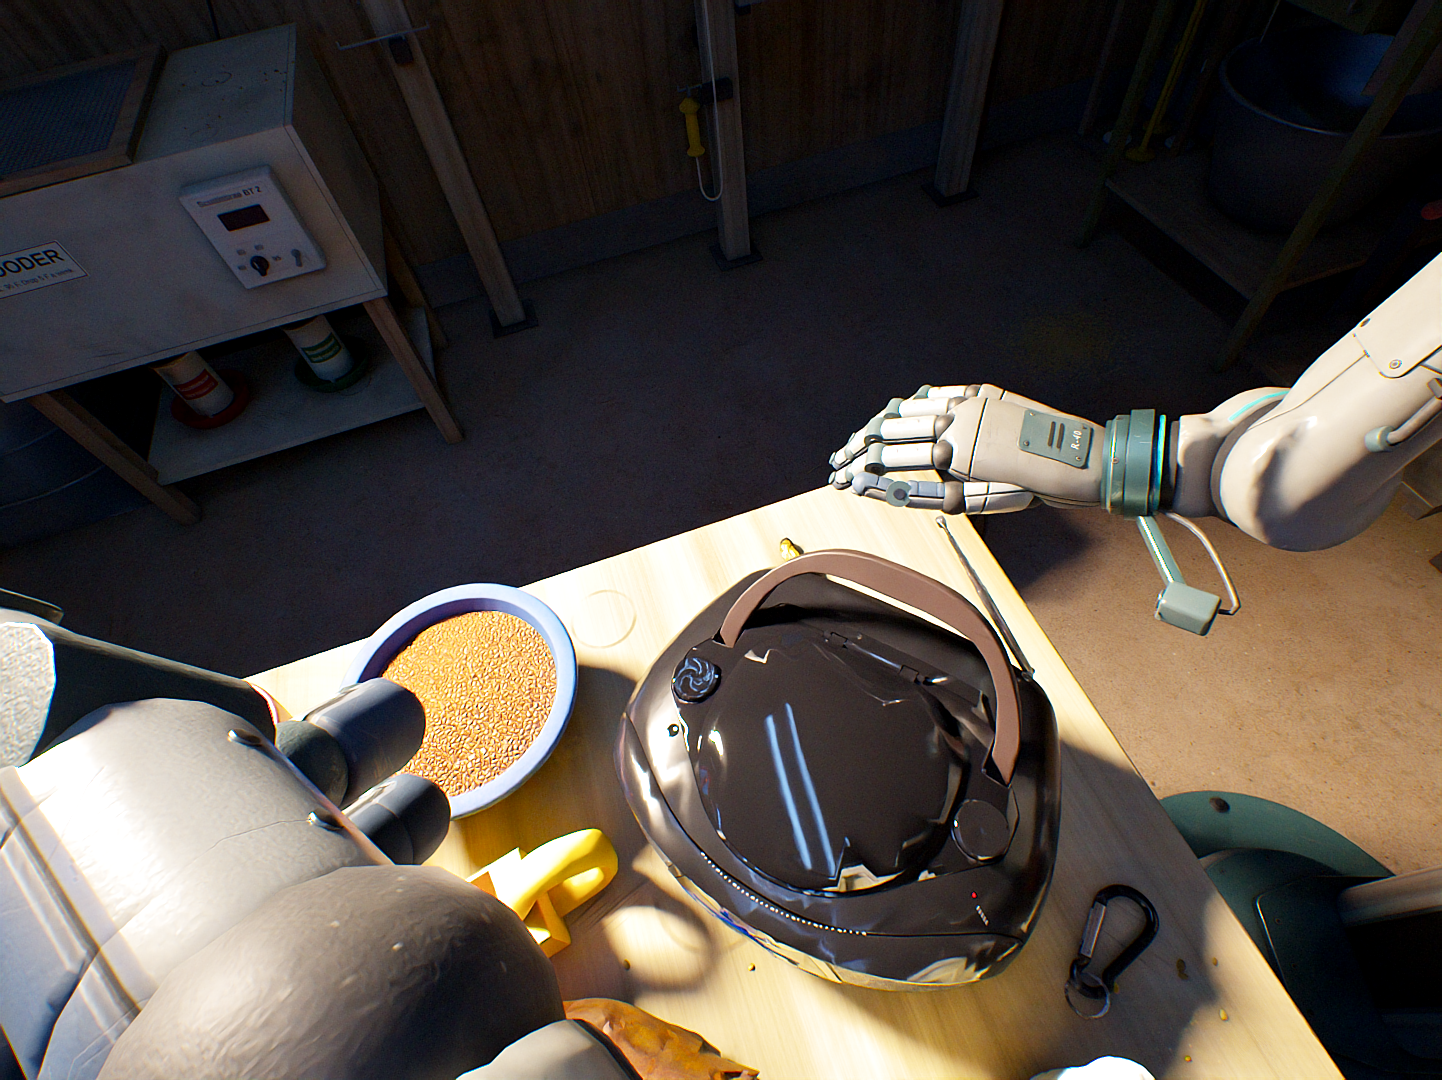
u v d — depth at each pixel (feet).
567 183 7.022
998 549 5.259
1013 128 8.119
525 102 6.356
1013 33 7.273
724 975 1.565
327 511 6.125
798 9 6.472
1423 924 2.925
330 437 6.633
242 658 5.384
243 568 5.868
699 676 1.552
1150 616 4.850
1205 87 6.480
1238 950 1.498
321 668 2.097
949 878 1.302
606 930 1.637
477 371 6.946
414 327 6.590
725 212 7.030
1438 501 3.945
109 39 5.189
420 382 5.820
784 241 7.624
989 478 1.419
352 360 6.280
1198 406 5.819
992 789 1.382
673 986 1.563
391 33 5.117
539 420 6.485
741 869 1.325
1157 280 6.705
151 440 6.082
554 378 6.779
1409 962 2.999
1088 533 5.259
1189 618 1.237
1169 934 1.525
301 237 4.484
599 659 2.023
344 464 6.419
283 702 2.047
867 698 1.455
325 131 4.847
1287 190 5.438
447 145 5.791
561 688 1.717
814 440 6.025
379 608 5.513
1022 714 1.483
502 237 7.233
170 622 5.637
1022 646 1.919
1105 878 1.596
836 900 1.283
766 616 1.636
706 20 5.601
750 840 1.336
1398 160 5.052
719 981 1.559
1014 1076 1.419
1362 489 1.163
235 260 4.466
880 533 2.165
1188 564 5.038
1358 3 4.593
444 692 1.762
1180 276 6.704
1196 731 4.402
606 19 6.063
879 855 1.301
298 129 4.237
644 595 2.126
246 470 6.501
